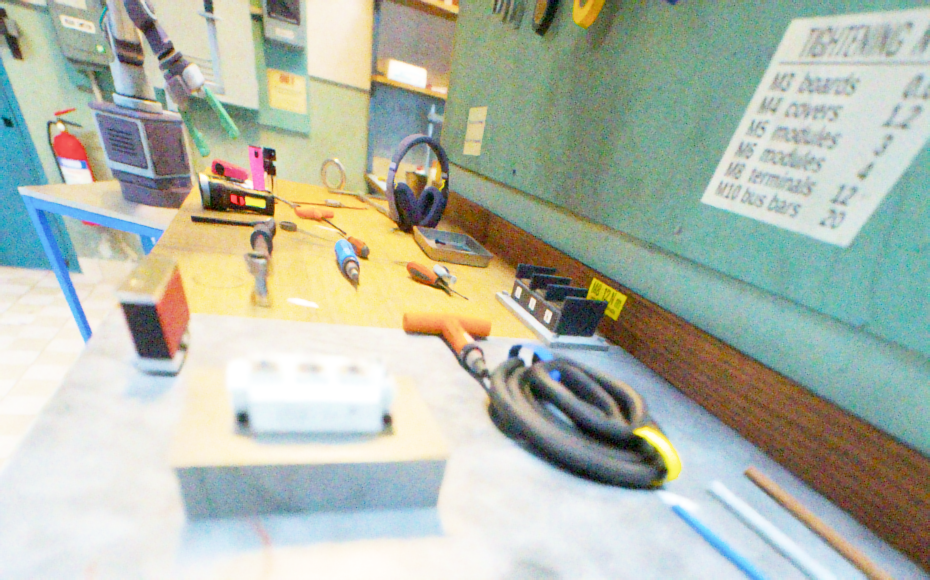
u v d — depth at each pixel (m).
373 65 2.409
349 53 2.386
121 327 0.422
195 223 0.753
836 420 0.408
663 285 0.612
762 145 0.456
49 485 0.259
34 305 2.340
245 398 0.251
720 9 0.486
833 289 0.409
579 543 0.306
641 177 0.610
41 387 1.814
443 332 0.541
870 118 0.373
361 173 2.780
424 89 2.378
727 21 0.480
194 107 2.352
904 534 0.368
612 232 0.696
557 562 0.288
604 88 0.662
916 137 0.347
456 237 1.005
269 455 0.244
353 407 0.261
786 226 0.441
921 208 0.349
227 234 0.737
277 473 0.249
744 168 0.476
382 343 0.508
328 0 2.231
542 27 0.755
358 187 2.829
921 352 0.356
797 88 0.422
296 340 0.472
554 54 0.767
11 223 2.508
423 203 1.043
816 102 0.408
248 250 0.690
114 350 0.388
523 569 0.277
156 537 0.245
